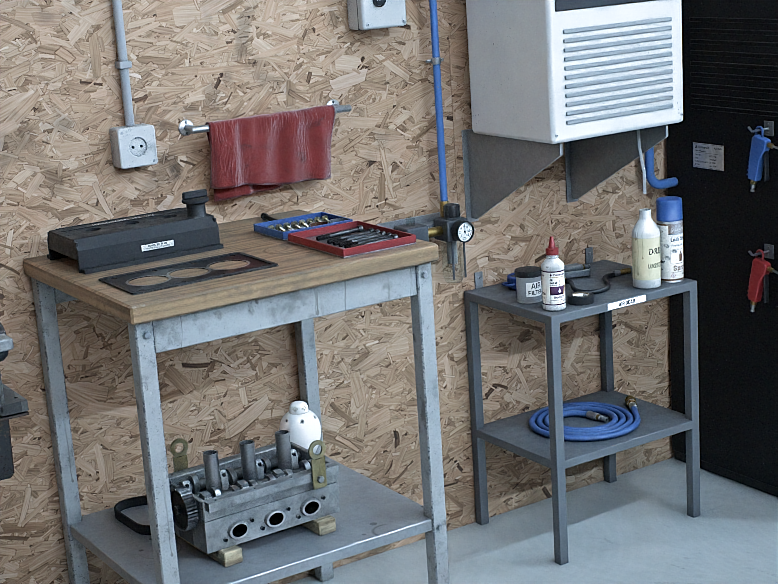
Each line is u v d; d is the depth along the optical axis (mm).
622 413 3766
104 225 3020
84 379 3193
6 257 3053
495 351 3794
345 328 3534
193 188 3255
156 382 2674
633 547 3639
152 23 3138
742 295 3837
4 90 2991
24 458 3149
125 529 3131
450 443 3766
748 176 3681
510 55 3361
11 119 3009
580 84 3301
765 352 3806
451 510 3805
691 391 3706
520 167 3467
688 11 3811
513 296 3617
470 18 3463
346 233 3062
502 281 3767
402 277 2932
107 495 3270
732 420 3955
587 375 3979
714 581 3429
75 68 3064
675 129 3932
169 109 3193
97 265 2913
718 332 3937
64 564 3242
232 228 3230
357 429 3603
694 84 3836
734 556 3552
